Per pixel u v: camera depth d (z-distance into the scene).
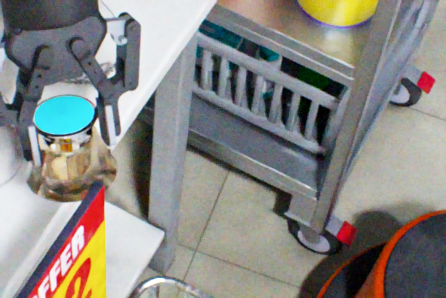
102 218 0.905
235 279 2.053
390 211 2.156
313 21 1.654
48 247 1.863
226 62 1.858
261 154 1.935
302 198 1.914
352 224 2.134
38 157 0.925
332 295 1.824
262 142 1.948
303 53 1.620
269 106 1.970
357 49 1.641
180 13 1.391
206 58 1.876
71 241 0.853
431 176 2.205
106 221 1.898
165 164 1.733
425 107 2.289
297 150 1.946
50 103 0.954
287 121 1.902
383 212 2.154
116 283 1.841
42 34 0.883
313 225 1.960
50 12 0.852
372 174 2.195
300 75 1.909
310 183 1.914
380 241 2.121
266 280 2.057
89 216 0.868
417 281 1.608
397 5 1.455
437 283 1.609
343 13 1.621
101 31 0.904
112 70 1.331
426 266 1.622
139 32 0.917
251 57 1.827
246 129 1.958
